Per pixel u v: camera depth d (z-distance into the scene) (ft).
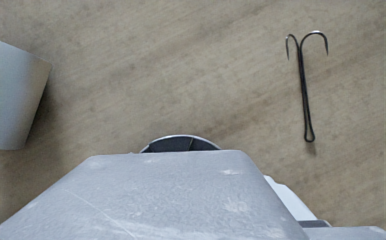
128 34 0.450
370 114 0.427
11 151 0.462
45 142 0.459
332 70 0.431
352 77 0.429
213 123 0.442
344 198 0.429
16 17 0.462
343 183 0.429
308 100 0.433
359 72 0.428
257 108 0.438
